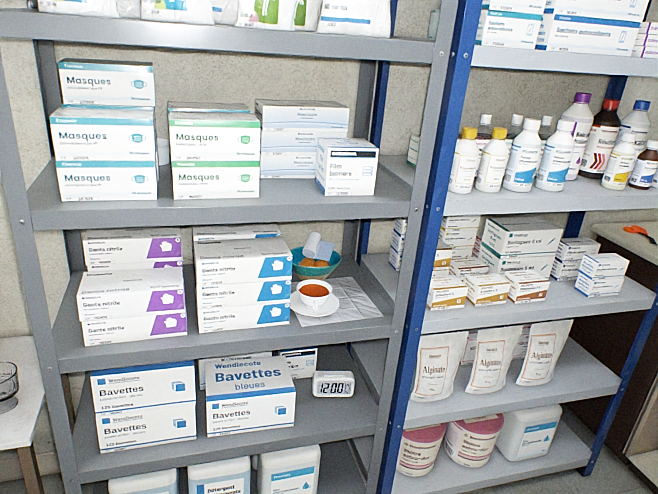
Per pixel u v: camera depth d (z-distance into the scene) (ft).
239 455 4.605
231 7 3.558
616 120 4.845
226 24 3.618
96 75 3.533
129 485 4.601
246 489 5.053
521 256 5.258
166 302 3.901
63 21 2.821
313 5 3.674
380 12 3.474
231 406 4.547
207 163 3.552
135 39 2.957
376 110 5.008
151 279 3.986
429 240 4.166
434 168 3.947
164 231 4.316
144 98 3.689
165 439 4.504
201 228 4.434
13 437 3.891
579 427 7.252
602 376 5.934
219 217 3.573
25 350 4.858
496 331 5.229
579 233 6.646
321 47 3.274
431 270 4.307
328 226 5.541
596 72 3.940
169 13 3.109
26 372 4.575
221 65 4.531
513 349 5.374
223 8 3.542
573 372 5.962
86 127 3.233
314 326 4.341
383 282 5.183
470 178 4.202
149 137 3.367
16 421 4.039
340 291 4.936
